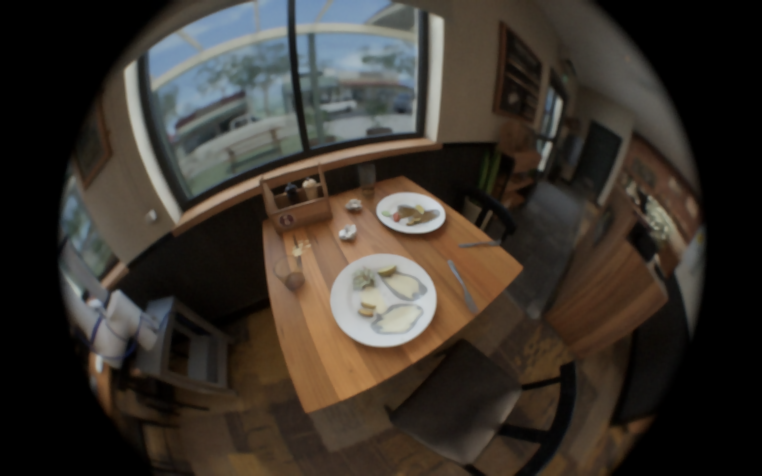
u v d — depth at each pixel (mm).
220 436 408
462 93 876
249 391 734
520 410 613
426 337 408
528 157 1270
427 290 480
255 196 725
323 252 612
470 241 641
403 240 648
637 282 303
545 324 1008
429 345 393
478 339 1028
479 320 1125
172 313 474
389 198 803
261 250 916
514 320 1085
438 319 441
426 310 439
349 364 364
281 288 507
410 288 500
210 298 858
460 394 480
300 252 612
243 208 721
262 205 773
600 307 572
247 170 726
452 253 601
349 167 904
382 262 555
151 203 369
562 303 880
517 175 1819
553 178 2926
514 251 1579
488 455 446
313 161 820
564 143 2517
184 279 672
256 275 994
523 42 593
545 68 909
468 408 435
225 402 620
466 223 716
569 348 804
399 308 459
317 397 301
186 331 695
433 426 405
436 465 468
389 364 364
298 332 413
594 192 2548
